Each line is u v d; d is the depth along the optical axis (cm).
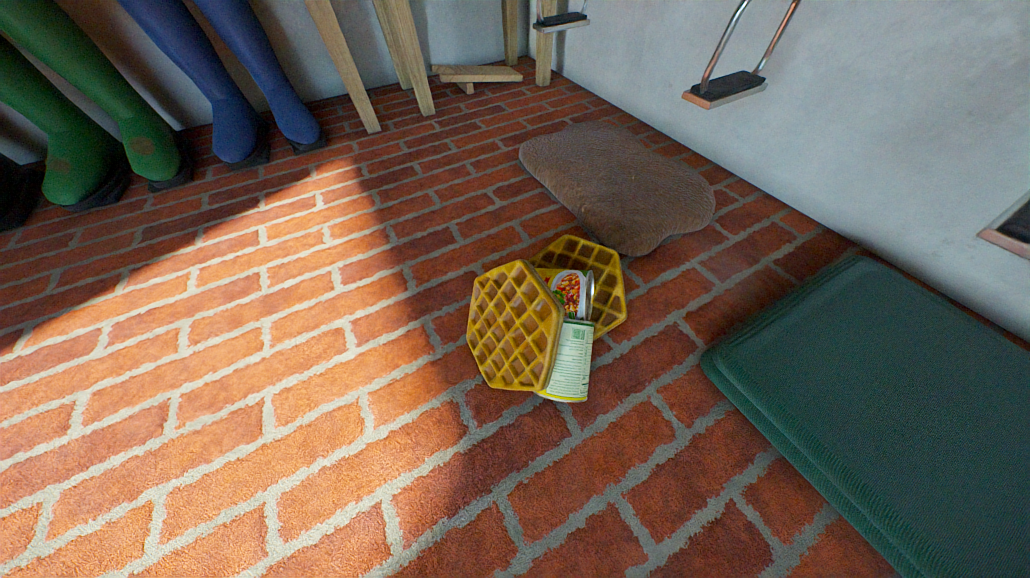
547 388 33.7
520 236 57.8
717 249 54.9
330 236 58.7
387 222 60.9
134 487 34.0
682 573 29.1
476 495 33.1
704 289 49.6
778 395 33.7
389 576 29.3
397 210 63.2
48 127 62.6
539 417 38.0
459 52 108.6
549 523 31.6
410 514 32.2
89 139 66.3
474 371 41.7
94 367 42.9
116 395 40.4
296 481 34.2
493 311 38.4
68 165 62.4
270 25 81.1
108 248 57.7
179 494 33.5
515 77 102.0
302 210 63.7
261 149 75.4
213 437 37.1
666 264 53.0
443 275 52.3
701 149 73.6
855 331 38.4
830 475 30.1
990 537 26.1
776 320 39.6
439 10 96.9
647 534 30.9
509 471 34.5
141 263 55.1
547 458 35.2
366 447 36.2
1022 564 25.1
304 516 32.2
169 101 81.9
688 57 67.2
